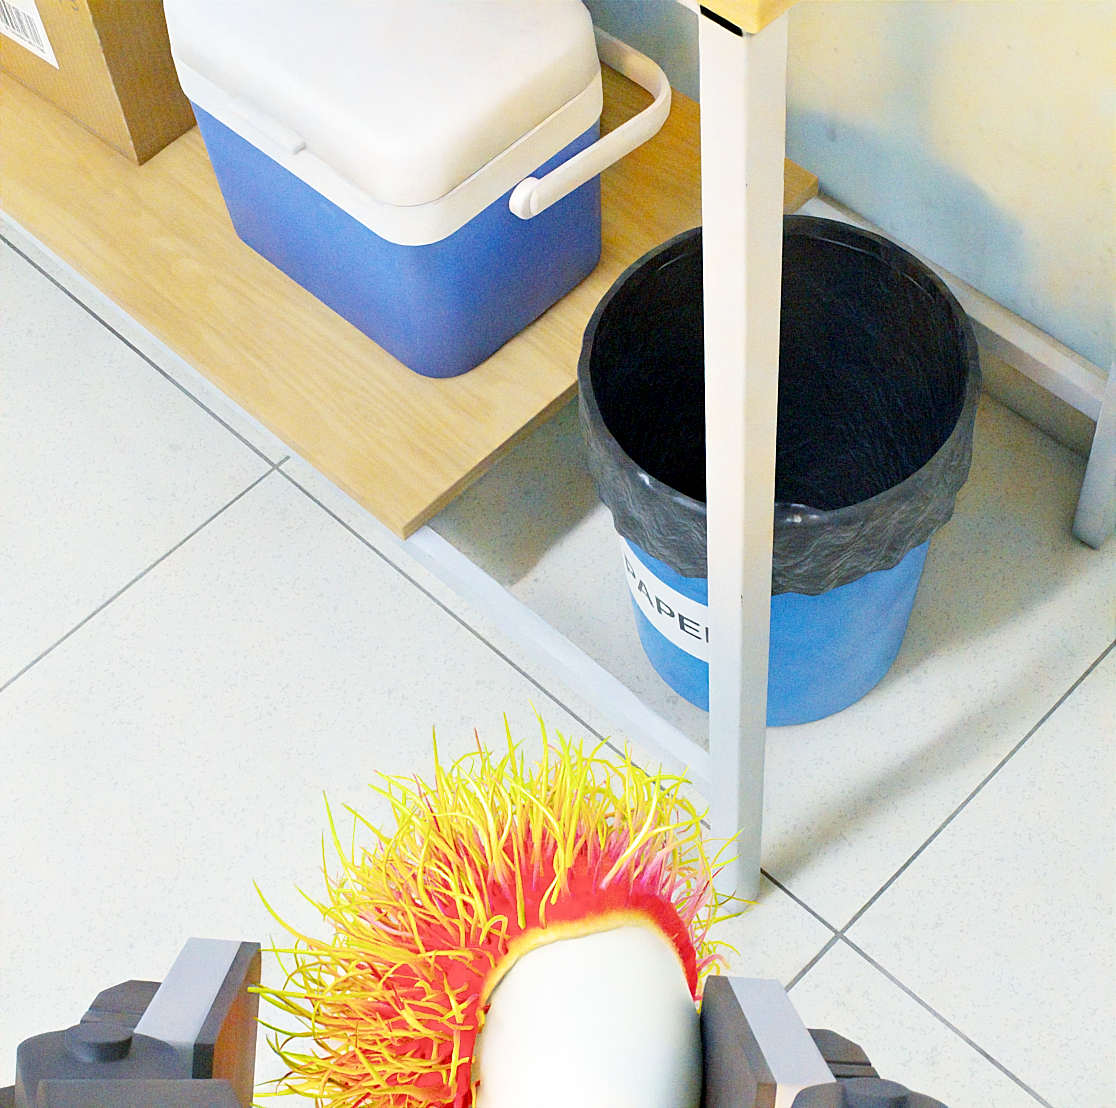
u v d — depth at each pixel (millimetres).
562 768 201
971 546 1558
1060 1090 1312
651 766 1473
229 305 1517
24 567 1615
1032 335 1466
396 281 1373
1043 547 1552
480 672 1528
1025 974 1360
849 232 1348
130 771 1503
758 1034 172
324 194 1358
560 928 189
